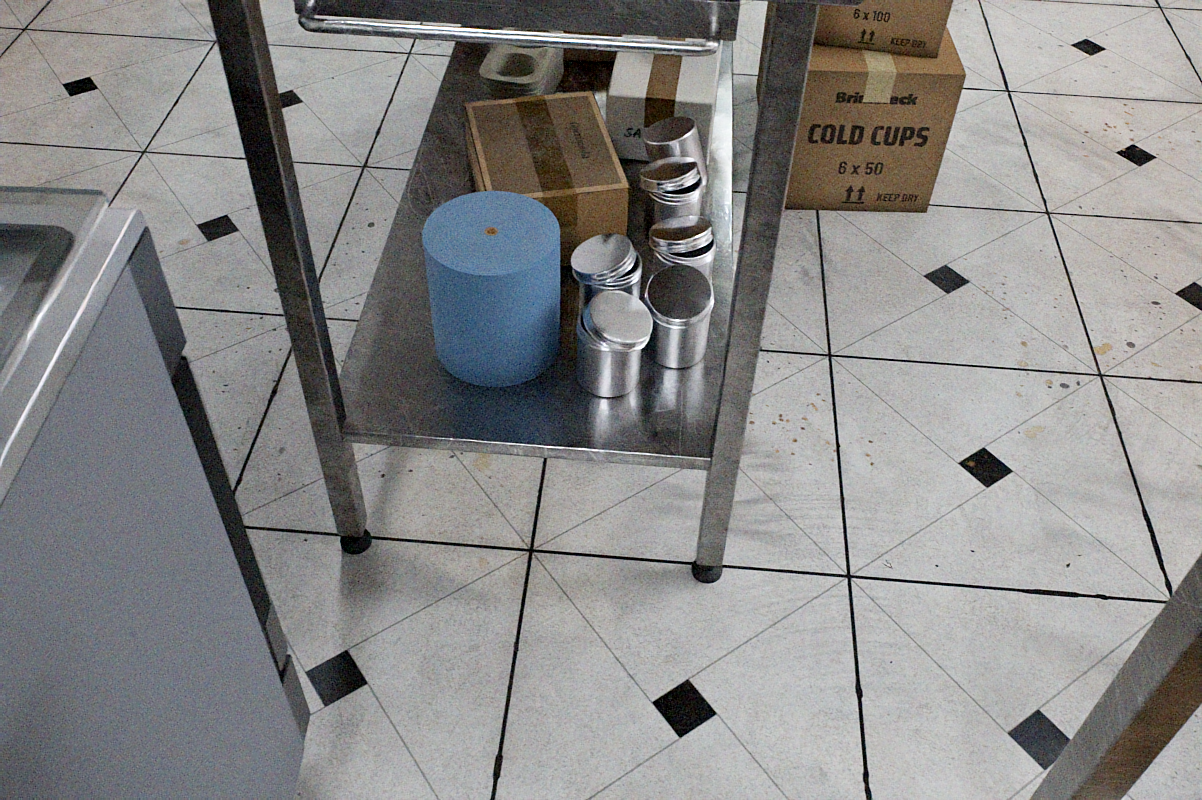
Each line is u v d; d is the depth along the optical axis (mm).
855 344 1895
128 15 2627
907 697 1435
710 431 1411
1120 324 1945
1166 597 1551
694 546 1594
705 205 1741
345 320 1908
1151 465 1720
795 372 1844
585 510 1634
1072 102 2451
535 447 1390
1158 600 1547
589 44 902
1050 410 1797
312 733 1383
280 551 1572
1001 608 1532
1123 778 815
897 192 2123
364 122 2333
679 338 1446
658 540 1600
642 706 1418
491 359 1419
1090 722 819
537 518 1622
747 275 1154
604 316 1382
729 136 1877
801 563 1577
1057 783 872
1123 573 1578
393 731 1387
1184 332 1934
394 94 2412
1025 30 2673
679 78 1774
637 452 1384
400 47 2551
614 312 1391
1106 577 1572
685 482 1676
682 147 1665
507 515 1625
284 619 1495
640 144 1796
